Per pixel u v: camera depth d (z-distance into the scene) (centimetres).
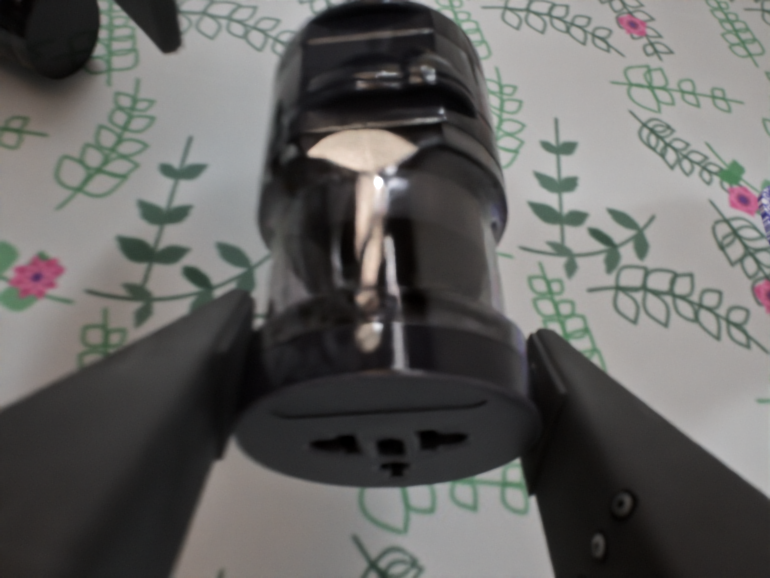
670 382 28.9
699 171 35.5
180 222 28.9
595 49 39.1
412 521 24.3
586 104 36.6
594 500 7.6
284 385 8.0
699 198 34.5
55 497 5.5
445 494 25.0
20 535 5.1
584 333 29.4
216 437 9.4
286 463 10.2
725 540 6.2
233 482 24.0
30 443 6.2
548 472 9.4
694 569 5.8
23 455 6.0
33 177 28.8
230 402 9.7
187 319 9.4
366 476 10.9
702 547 6.1
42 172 29.0
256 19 35.8
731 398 28.9
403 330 8.0
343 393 8.0
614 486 7.2
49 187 28.7
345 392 7.9
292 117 11.2
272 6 36.5
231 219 29.4
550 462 9.3
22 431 6.3
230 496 23.7
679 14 42.2
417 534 24.1
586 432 8.2
